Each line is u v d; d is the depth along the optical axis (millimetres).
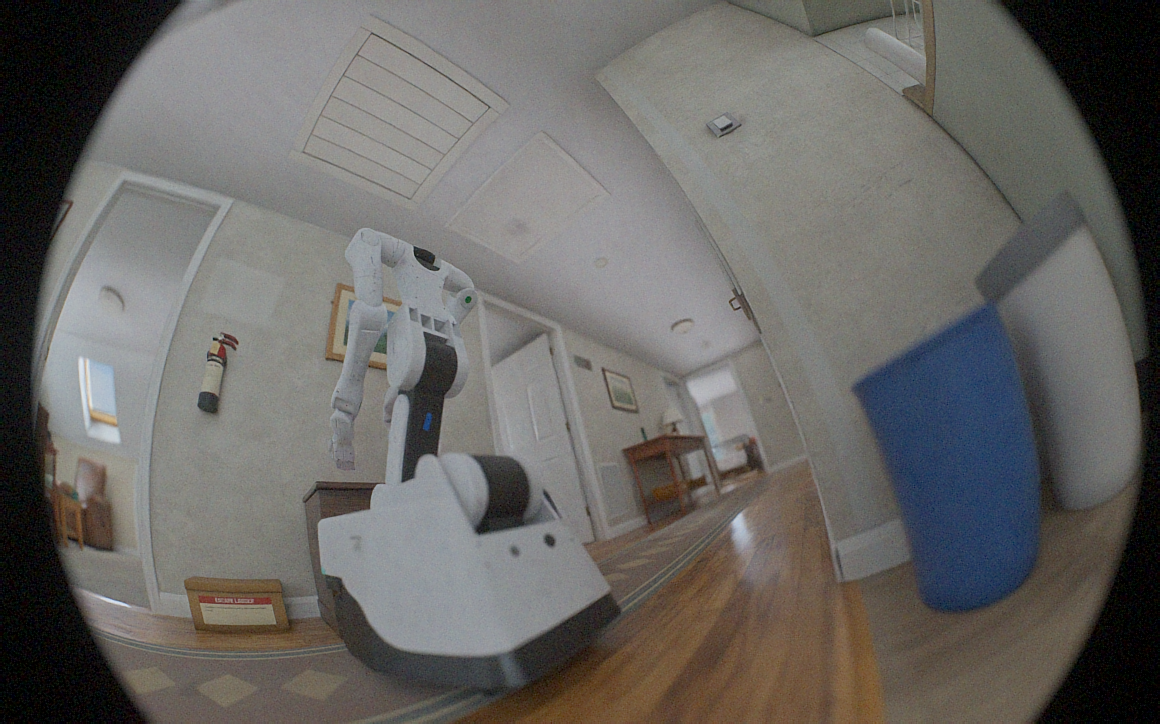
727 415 8470
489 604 429
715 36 819
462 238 2055
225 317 936
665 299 3442
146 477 427
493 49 977
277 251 1243
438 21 758
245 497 830
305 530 1006
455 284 1173
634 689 375
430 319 927
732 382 7433
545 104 1331
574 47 1054
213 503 691
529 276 2620
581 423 2989
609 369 3903
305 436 1170
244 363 993
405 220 1755
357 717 265
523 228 2125
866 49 457
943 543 222
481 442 2042
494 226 2037
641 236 2474
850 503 502
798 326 620
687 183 826
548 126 1462
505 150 1539
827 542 735
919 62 278
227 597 493
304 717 209
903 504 305
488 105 1312
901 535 413
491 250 2220
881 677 177
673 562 1198
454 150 1431
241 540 741
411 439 809
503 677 357
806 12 479
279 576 815
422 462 612
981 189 321
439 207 1761
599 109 1418
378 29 670
